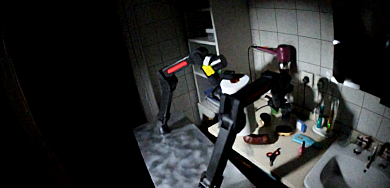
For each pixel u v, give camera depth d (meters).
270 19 1.120
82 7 4.281
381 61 0.494
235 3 1.171
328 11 0.760
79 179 2.063
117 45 1.357
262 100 1.429
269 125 1.158
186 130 1.253
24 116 0.990
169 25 1.404
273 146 0.992
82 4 4.252
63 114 3.920
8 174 0.942
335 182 0.756
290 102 1.230
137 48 1.318
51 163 1.173
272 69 1.277
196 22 1.455
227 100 0.703
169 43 1.448
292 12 0.960
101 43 4.883
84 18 4.413
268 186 0.972
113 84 3.409
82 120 3.502
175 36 1.455
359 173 0.678
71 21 4.242
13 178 0.975
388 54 0.452
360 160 0.676
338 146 0.819
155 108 1.523
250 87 0.701
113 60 1.958
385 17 0.406
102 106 3.397
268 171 0.865
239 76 0.907
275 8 1.050
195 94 1.702
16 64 2.404
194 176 0.902
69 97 4.770
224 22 1.171
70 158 2.465
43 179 1.153
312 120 1.092
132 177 2.060
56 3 3.833
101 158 2.421
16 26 2.518
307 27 0.918
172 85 1.045
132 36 1.276
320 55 0.914
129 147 2.574
